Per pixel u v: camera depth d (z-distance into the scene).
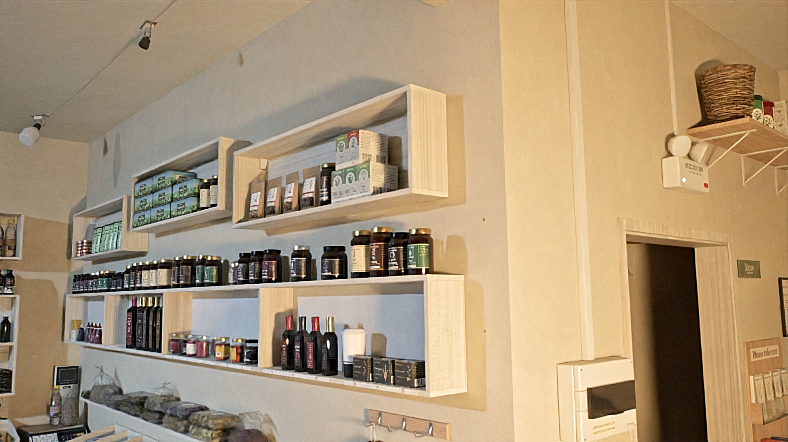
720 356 3.027
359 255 2.214
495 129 1.987
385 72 2.418
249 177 2.978
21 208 4.941
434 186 2.078
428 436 2.112
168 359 3.767
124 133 4.656
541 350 1.979
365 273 2.205
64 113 4.472
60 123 4.718
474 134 2.052
